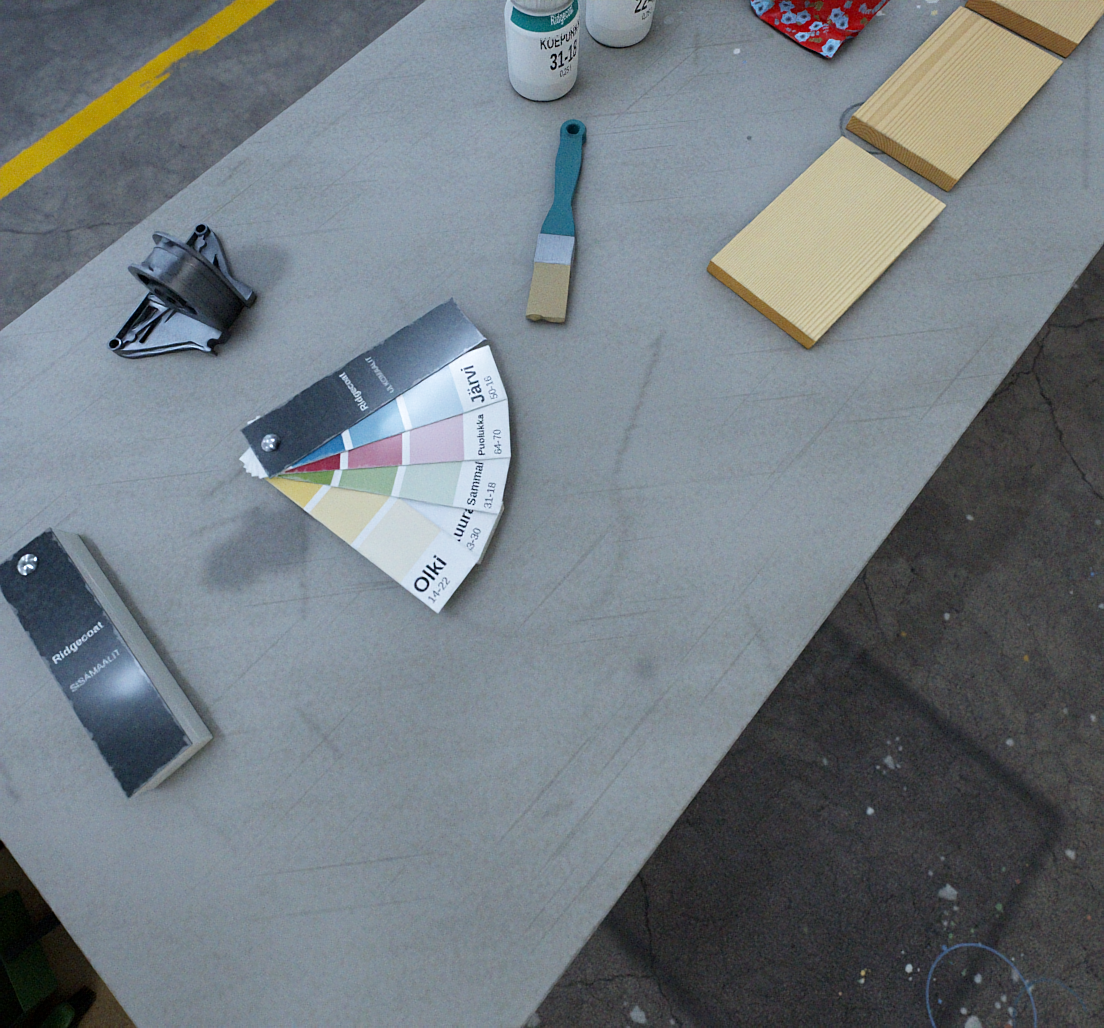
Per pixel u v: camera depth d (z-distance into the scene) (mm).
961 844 1170
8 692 374
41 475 416
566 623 380
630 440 416
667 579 387
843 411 420
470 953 329
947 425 415
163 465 417
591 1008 1102
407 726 364
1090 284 1534
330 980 327
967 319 440
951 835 1174
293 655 377
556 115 503
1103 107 496
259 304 454
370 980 326
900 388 424
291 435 396
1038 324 437
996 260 454
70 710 370
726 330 440
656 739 359
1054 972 1106
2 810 354
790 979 1110
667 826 346
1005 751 1217
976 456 1403
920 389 424
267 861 344
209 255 458
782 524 397
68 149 1721
